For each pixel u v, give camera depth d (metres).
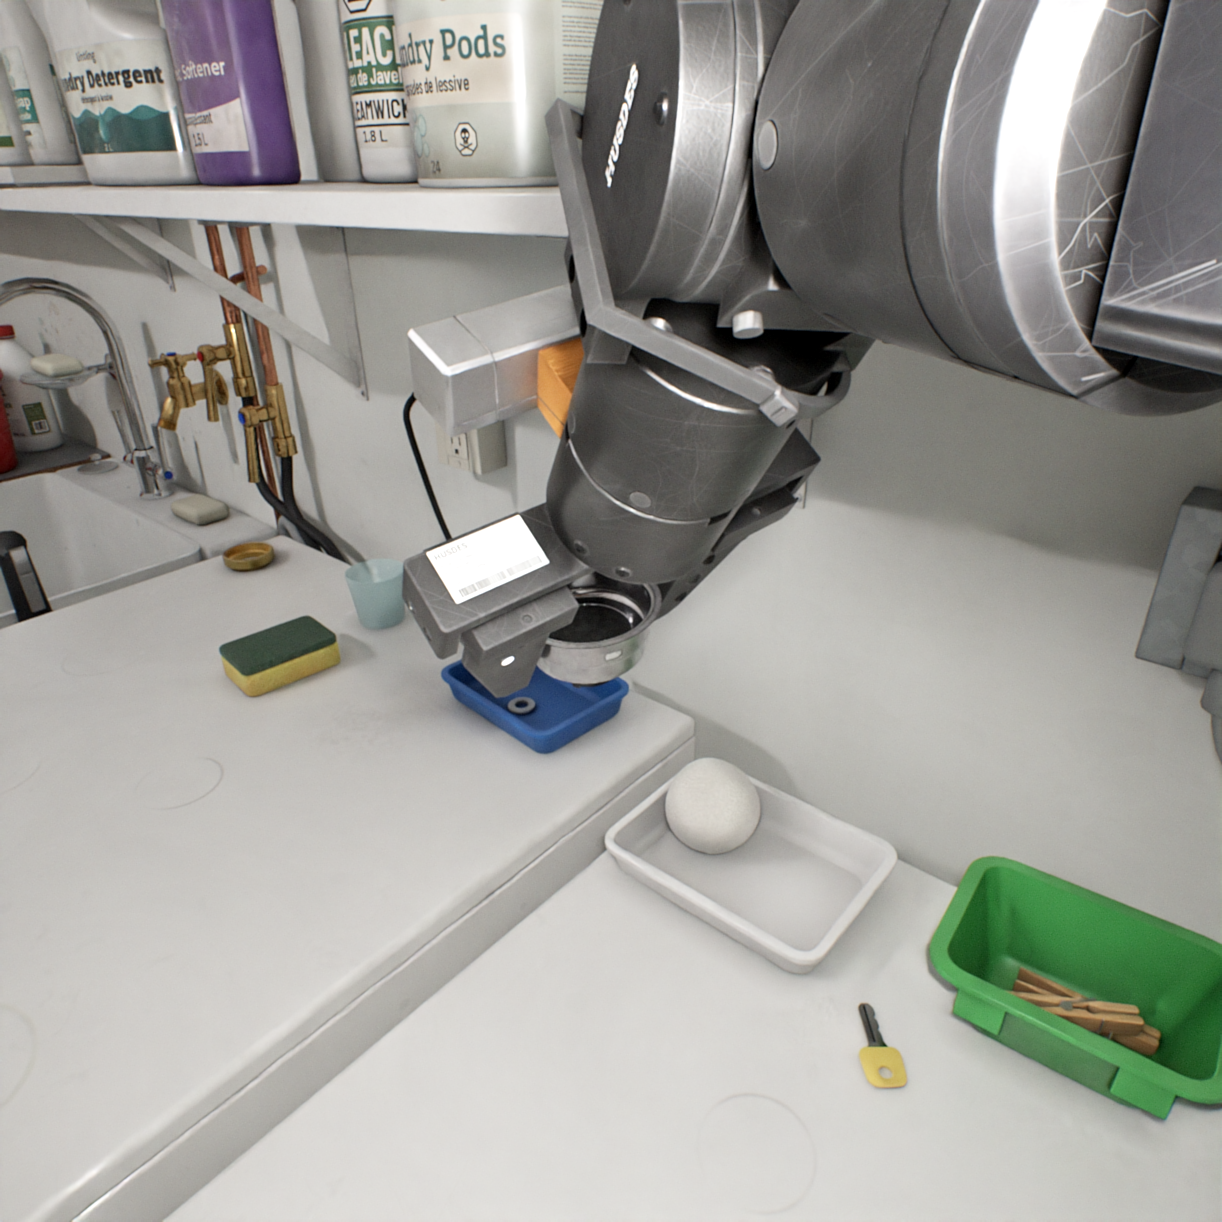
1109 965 0.487
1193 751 0.576
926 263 0.097
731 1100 0.451
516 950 0.540
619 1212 0.404
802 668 0.767
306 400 1.153
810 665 0.760
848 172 0.104
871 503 0.664
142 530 1.395
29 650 0.891
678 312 0.191
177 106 0.727
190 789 0.686
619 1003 0.504
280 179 0.671
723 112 0.133
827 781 0.796
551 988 0.514
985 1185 0.411
